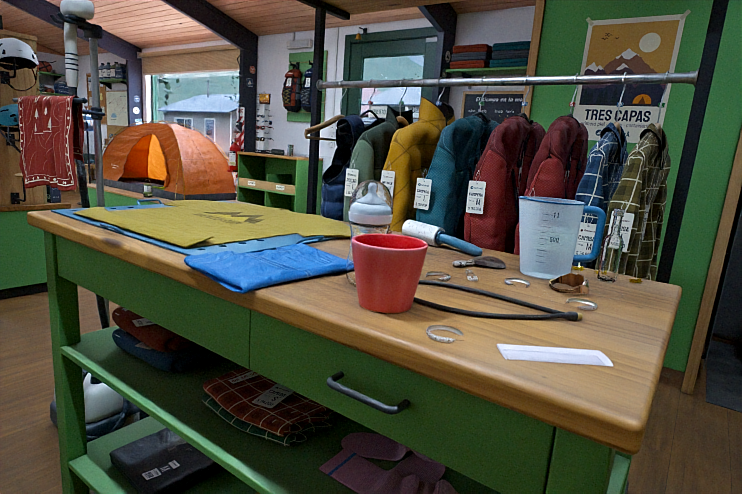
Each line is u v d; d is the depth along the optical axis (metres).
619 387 0.485
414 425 0.606
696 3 2.136
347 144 1.690
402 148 1.381
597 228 0.894
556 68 2.517
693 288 2.280
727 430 2.033
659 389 2.364
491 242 1.258
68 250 1.164
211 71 5.737
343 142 1.667
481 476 0.557
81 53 7.542
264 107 4.971
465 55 3.639
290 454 0.896
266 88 5.268
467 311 0.665
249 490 1.275
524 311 0.705
